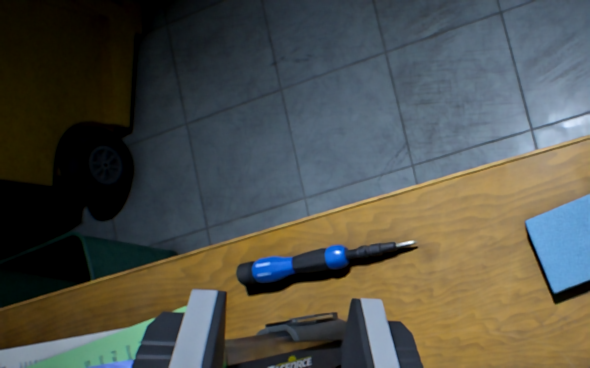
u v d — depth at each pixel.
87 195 1.284
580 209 0.403
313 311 0.467
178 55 1.397
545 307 0.423
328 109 1.297
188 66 1.390
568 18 1.172
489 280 0.433
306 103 1.311
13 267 1.172
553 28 1.179
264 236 0.479
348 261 0.452
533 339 0.424
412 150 1.247
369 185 1.270
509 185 0.431
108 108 1.346
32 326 0.538
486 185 0.435
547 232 0.408
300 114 1.314
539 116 1.183
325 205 1.294
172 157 1.395
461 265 0.439
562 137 1.171
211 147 1.369
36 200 1.496
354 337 0.115
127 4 1.357
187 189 1.383
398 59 1.259
